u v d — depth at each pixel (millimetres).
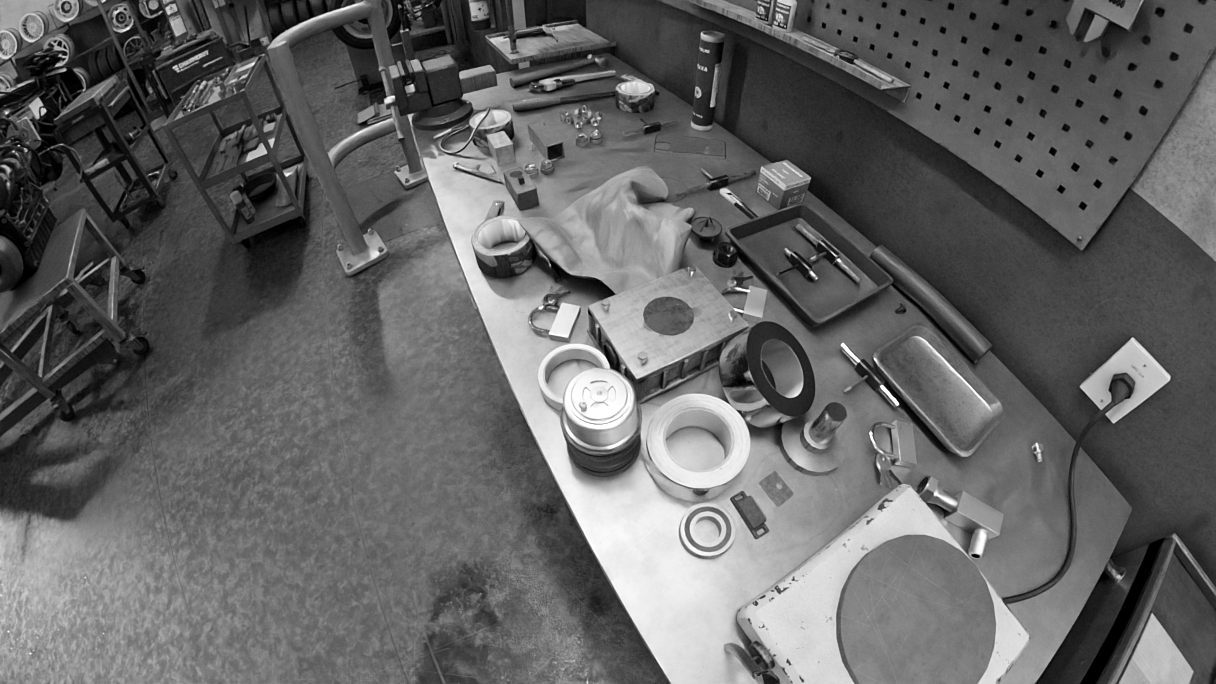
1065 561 428
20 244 962
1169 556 367
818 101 826
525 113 1104
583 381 464
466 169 908
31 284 1027
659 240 710
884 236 817
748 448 499
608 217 738
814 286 734
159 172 2403
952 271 707
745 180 934
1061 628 375
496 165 935
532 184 822
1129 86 347
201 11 3412
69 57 3026
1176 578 358
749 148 1027
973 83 534
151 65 2847
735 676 378
